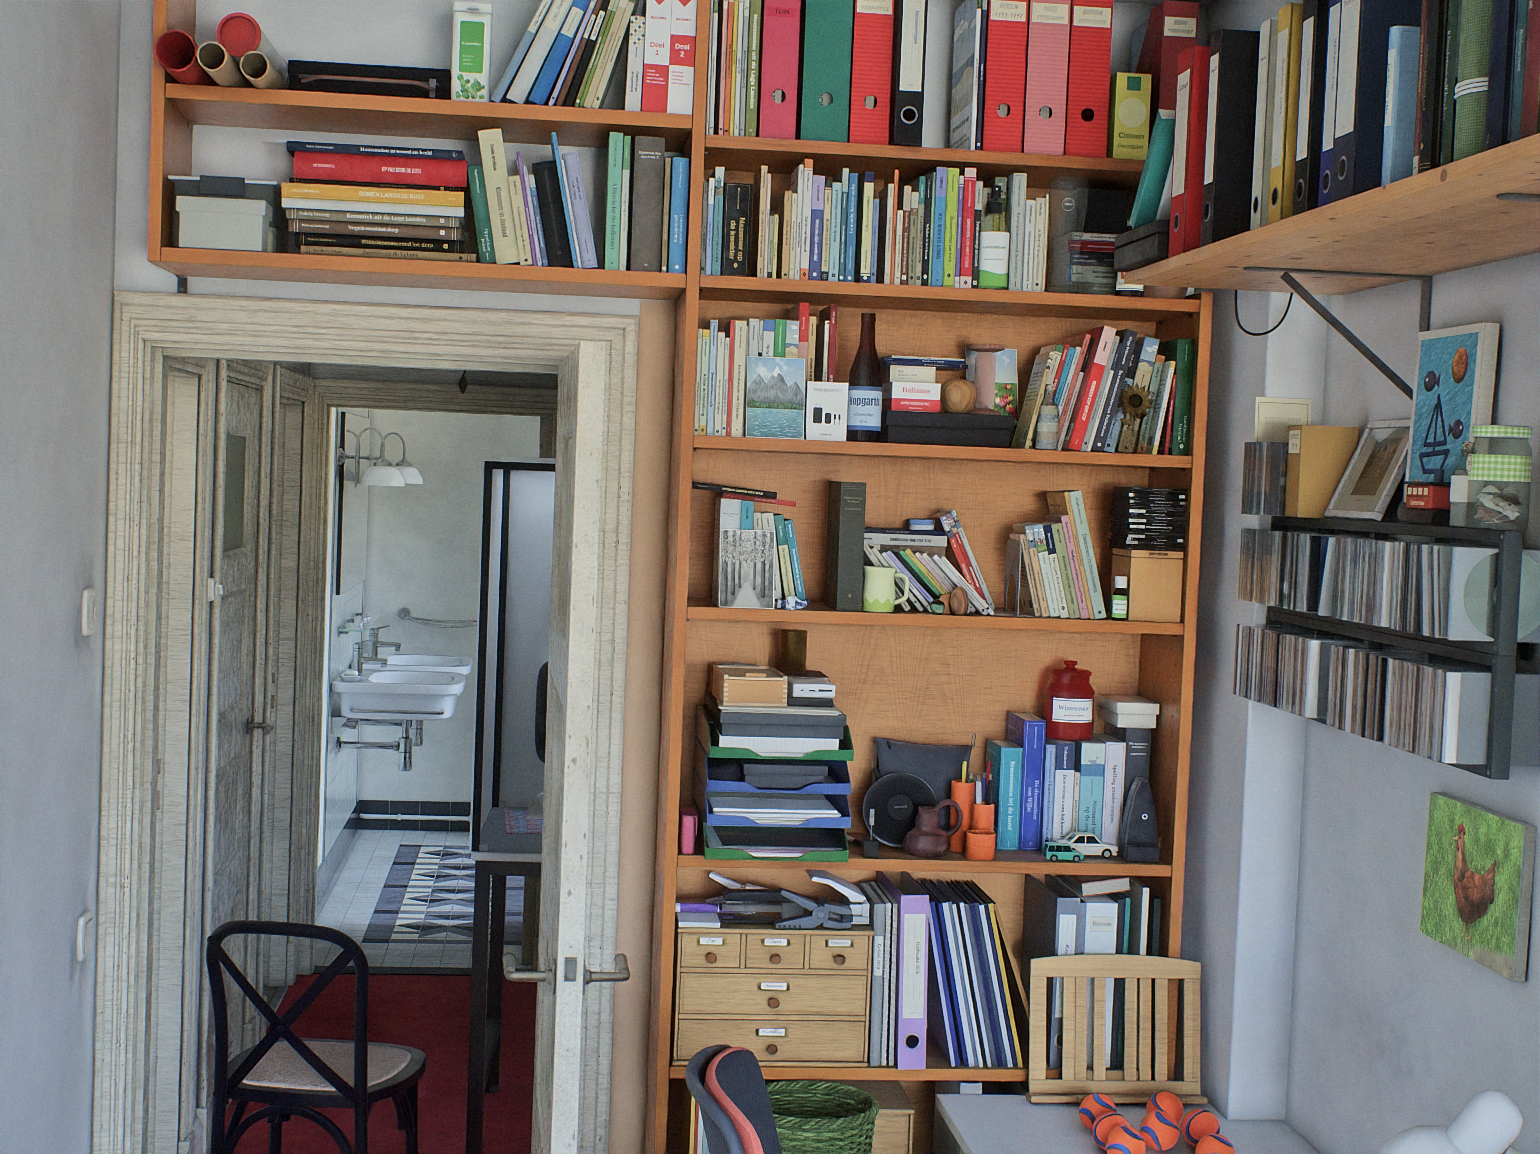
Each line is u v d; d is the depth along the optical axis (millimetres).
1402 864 3261
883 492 4018
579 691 3183
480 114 3627
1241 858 3696
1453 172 2257
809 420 3730
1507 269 2973
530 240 3653
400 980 7430
